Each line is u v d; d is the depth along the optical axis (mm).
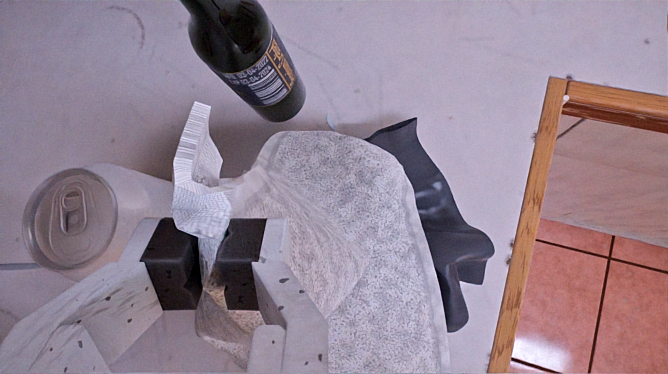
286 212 174
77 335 74
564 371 1104
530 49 352
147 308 95
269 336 73
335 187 292
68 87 425
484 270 313
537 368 1118
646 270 1114
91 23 434
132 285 89
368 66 374
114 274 86
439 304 285
